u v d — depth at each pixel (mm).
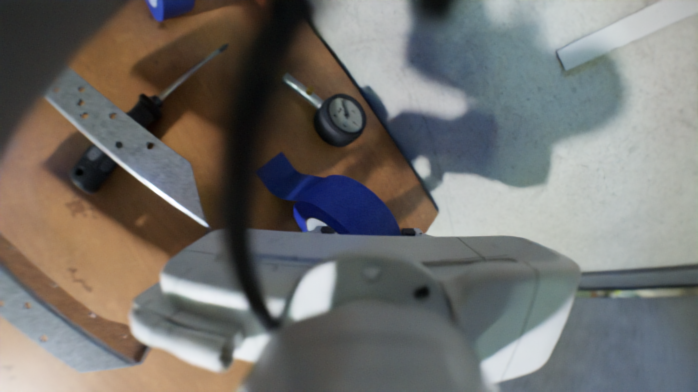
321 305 75
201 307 70
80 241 120
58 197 113
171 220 170
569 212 208
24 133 95
